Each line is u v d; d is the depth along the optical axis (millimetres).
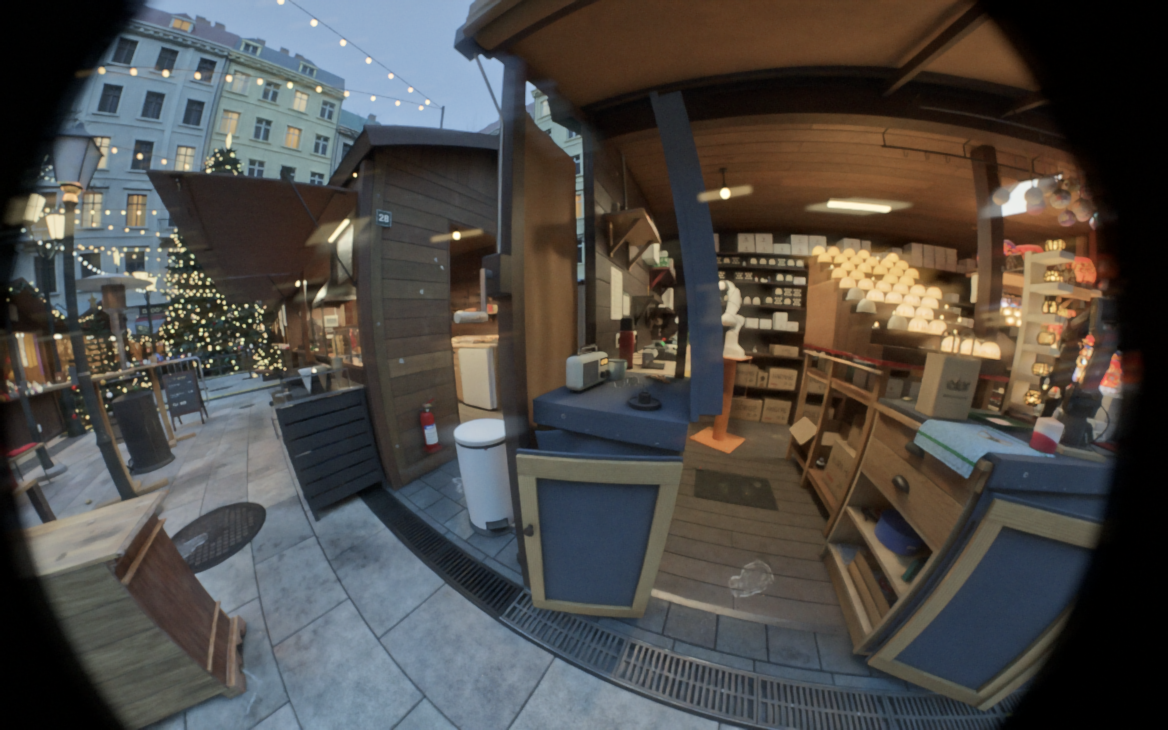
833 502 1007
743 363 2826
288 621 553
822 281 1301
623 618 800
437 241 1712
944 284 1302
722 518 1301
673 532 1256
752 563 949
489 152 1948
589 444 759
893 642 278
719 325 512
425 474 1837
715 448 2160
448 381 1994
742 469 1781
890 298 857
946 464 324
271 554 819
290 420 1047
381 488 1597
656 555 651
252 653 373
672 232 2896
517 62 509
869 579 508
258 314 3822
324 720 298
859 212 1359
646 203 2144
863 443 829
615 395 845
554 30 443
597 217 1133
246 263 1553
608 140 1039
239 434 2049
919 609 254
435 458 1921
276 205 952
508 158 599
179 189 409
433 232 1665
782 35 341
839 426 1511
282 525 1031
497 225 663
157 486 831
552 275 1008
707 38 437
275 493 1280
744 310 2721
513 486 840
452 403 2049
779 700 377
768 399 2596
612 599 746
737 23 346
